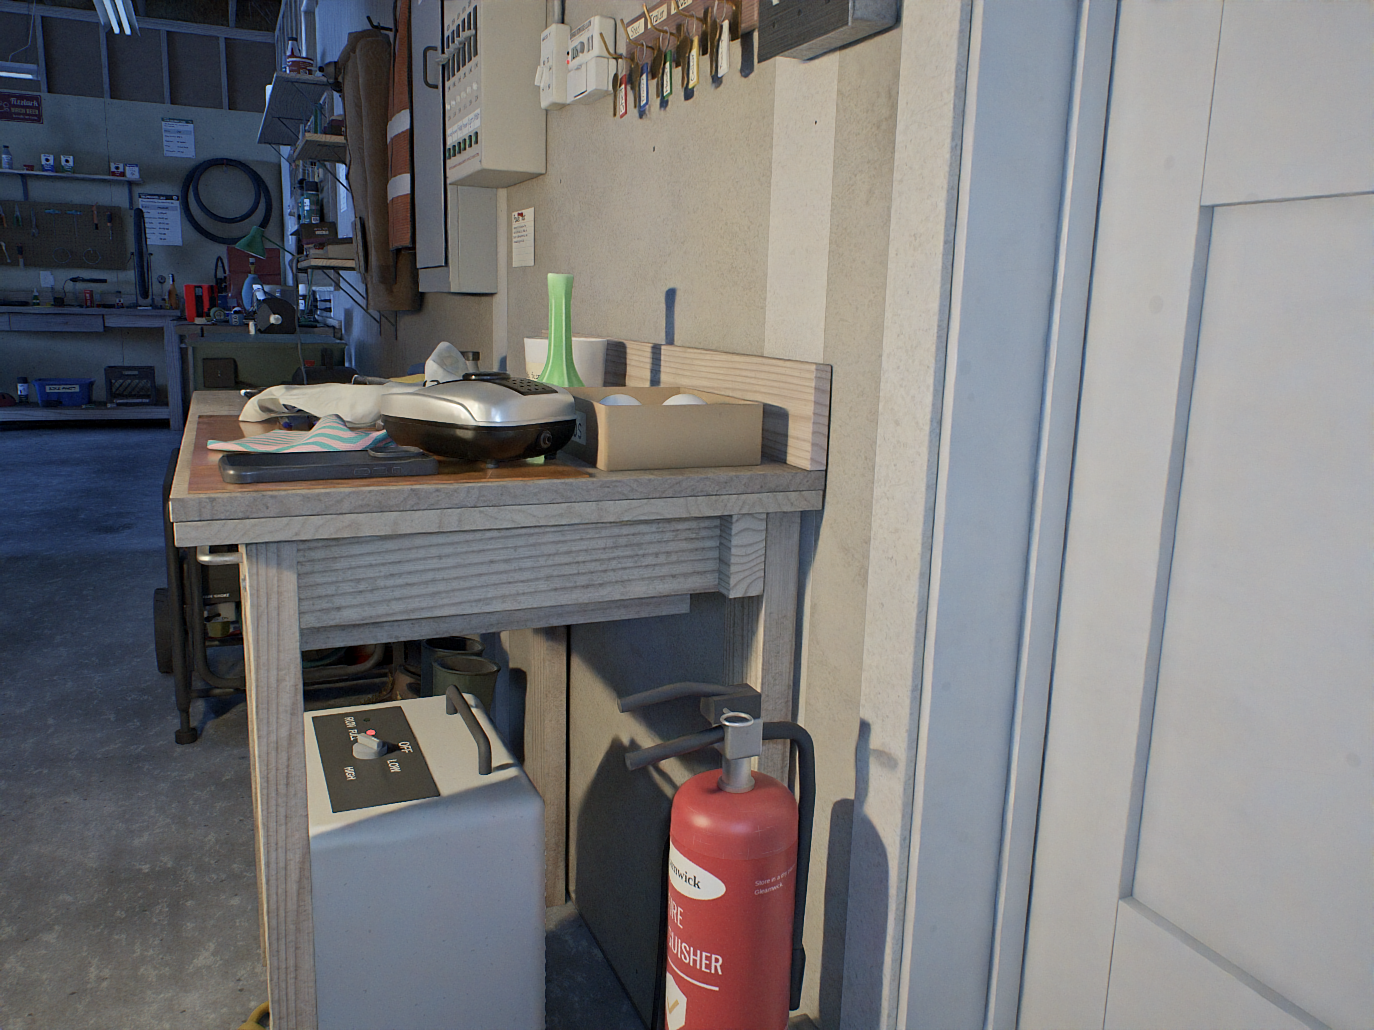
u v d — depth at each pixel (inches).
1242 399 29.25
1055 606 35.32
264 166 332.75
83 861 78.30
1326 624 27.34
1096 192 32.75
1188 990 31.33
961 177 31.69
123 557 166.48
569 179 66.30
